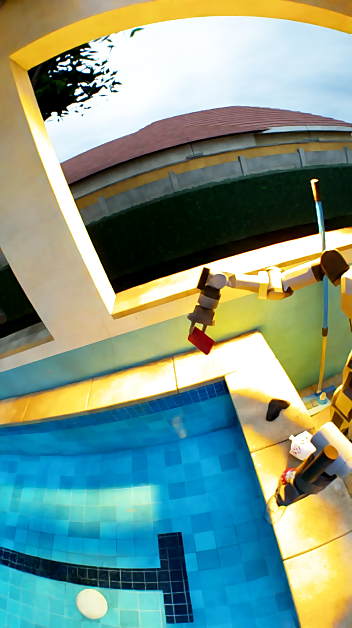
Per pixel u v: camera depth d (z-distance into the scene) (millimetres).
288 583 378
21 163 772
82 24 438
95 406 1259
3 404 1482
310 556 416
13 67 494
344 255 1191
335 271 744
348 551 370
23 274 1062
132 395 1259
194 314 1003
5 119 632
